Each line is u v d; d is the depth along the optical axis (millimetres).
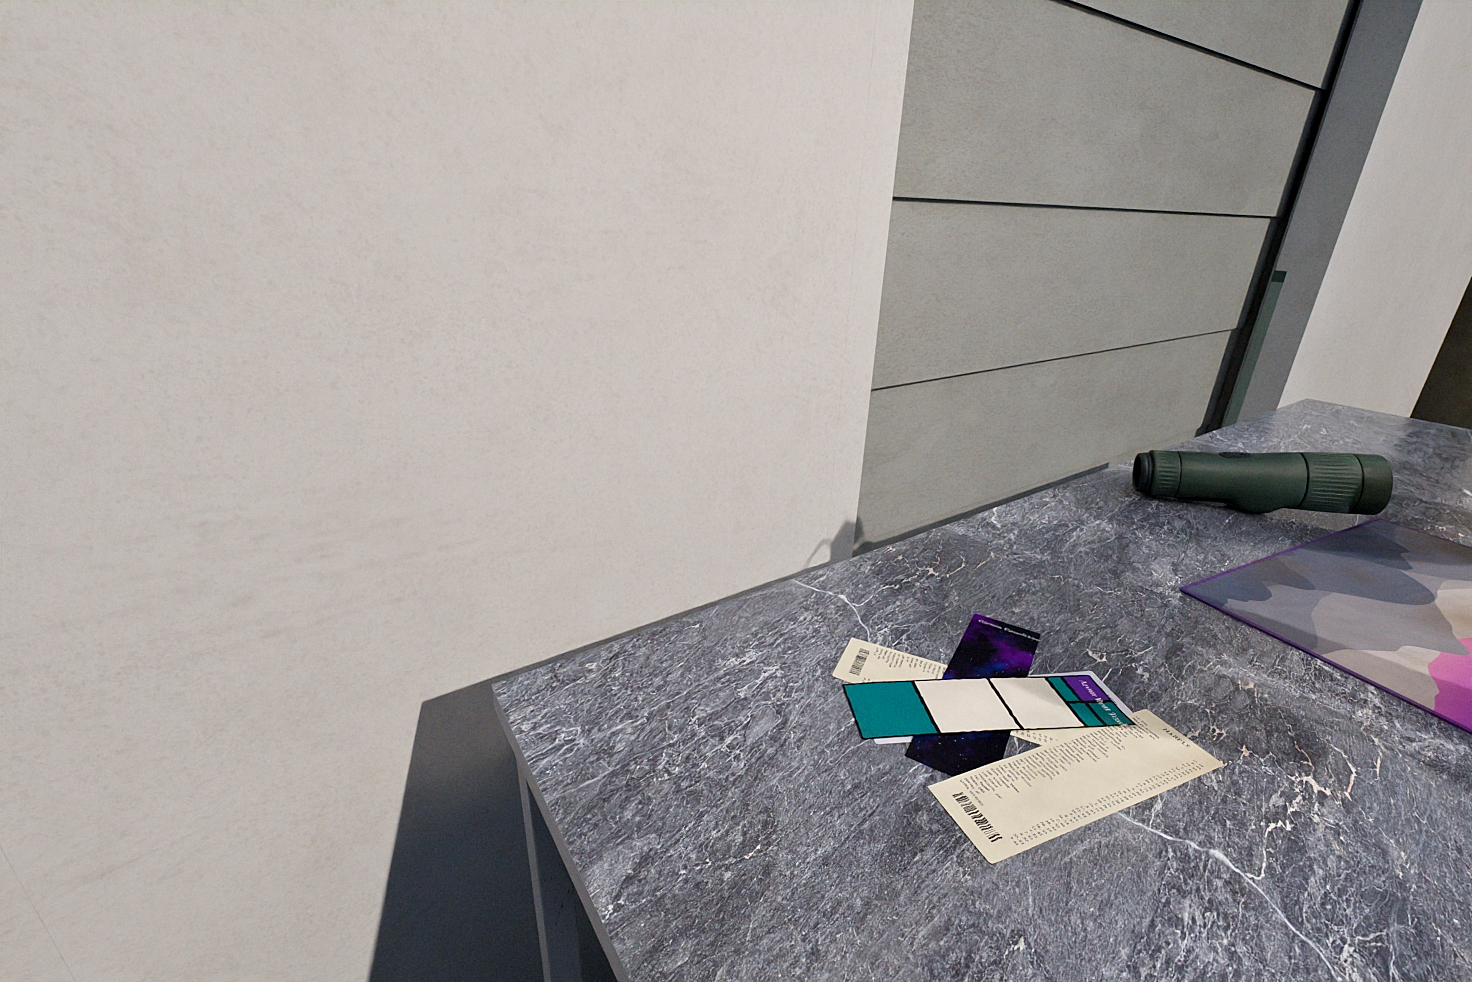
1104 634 632
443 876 807
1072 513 892
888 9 756
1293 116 1745
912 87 1000
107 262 463
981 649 604
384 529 631
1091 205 1363
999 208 1218
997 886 390
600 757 474
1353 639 631
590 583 786
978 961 350
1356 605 688
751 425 846
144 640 551
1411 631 646
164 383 503
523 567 728
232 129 477
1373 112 1707
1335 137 1776
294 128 496
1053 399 1567
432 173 556
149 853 608
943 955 353
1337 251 1840
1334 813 445
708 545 873
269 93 482
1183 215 1608
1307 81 1704
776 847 410
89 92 432
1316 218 1839
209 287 499
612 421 731
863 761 477
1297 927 372
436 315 594
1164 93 1378
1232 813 443
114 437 497
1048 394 1547
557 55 580
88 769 559
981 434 1445
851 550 1049
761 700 534
